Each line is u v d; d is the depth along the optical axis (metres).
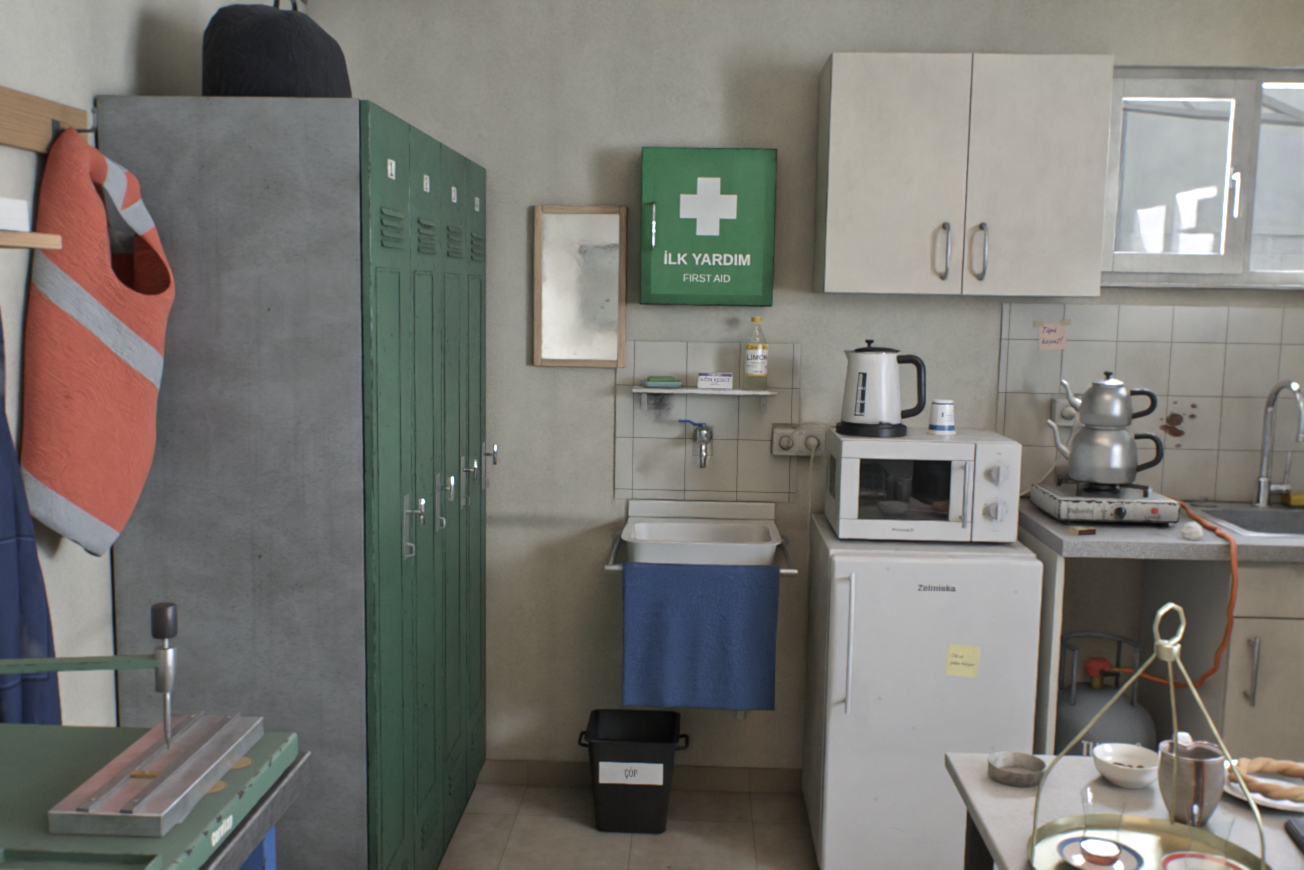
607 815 3.255
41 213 1.982
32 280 1.976
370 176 2.179
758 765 3.543
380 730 2.330
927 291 3.066
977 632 2.862
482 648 3.448
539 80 3.335
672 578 3.052
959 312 3.366
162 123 2.179
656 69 3.320
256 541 2.264
